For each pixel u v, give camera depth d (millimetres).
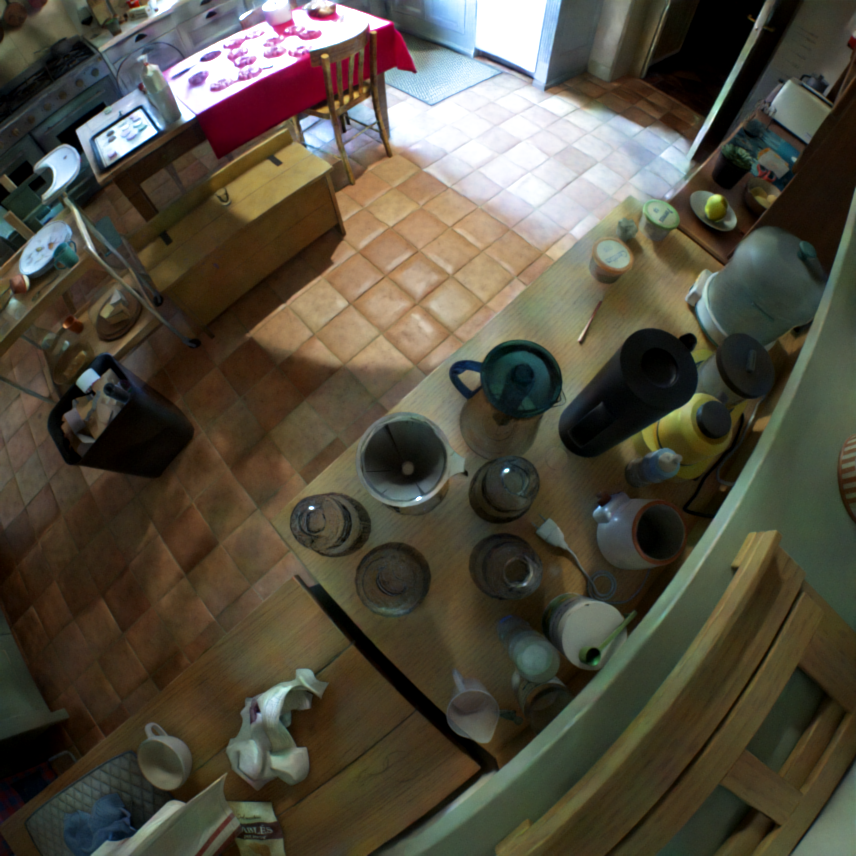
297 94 1651
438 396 763
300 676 591
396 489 541
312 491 701
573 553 645
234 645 616
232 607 1405
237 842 457
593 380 573
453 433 737
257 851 449
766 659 187
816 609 193
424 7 2637
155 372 1785
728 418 561
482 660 593
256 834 464
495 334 808
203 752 534
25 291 1082
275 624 632
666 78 2747
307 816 496
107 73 1776
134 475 1448
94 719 1175
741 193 981
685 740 172
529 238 2024
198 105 1426
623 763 162
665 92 2648
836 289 310
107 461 1249
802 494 241
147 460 1453
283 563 1474
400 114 2453
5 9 1258
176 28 1894
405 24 2917
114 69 1813
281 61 1529
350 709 579
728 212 928
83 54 1614
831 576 216
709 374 651
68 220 1223
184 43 2013
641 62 2571
